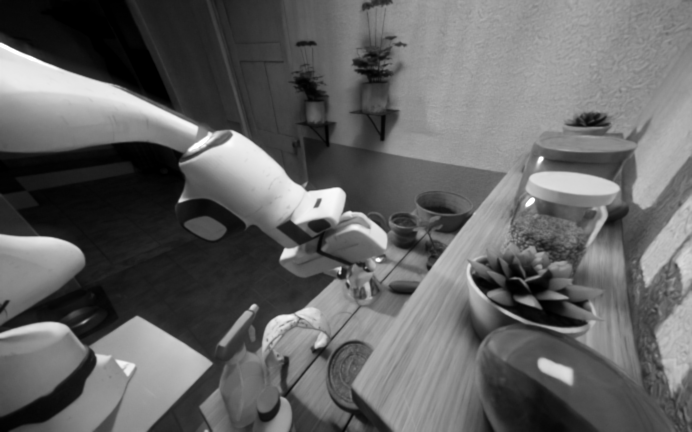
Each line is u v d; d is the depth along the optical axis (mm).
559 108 976
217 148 298
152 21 1990
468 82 1103
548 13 920
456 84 1131
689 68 647
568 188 286
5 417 532
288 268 460
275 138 2211
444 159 1280
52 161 3985
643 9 829
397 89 1297
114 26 3108
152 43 2028
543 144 396
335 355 554
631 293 364
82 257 575
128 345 767
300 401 573
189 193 346
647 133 670
